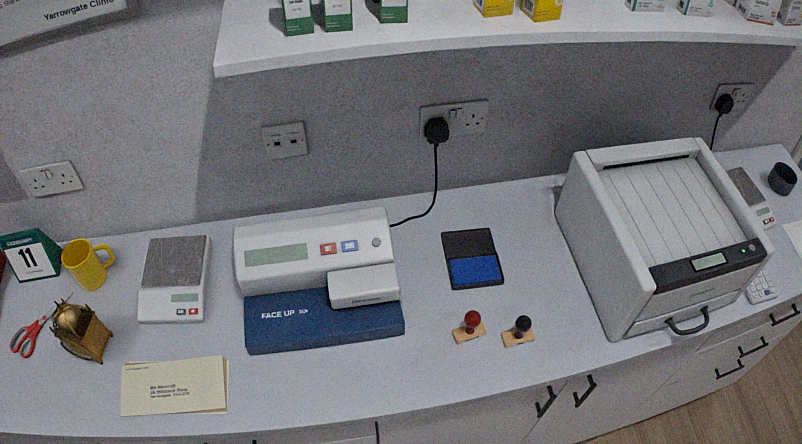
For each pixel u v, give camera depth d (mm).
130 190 1078
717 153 1323
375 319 962
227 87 942
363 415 880
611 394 1182
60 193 1039
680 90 1143
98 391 884
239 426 860
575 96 1108
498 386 912
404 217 1181
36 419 825
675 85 1129
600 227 953
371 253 985
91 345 889
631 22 695
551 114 1136
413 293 1050
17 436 811
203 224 1171
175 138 1003
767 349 1407
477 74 1024
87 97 884
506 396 988
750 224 898
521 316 929
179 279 1021
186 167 1064
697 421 1645
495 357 952
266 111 1001
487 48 981
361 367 944
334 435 989
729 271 847
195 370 925
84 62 829
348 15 643
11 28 726
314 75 961
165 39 840
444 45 656
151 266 1041
